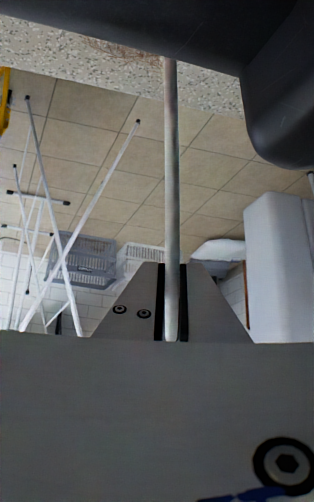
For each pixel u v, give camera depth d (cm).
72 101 180.0
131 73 36.5
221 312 10.4
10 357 6.6
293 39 8.2
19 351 6.7
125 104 178.4
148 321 10.3
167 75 13.7
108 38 9.9
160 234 288.6
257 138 9.1
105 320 10.4
